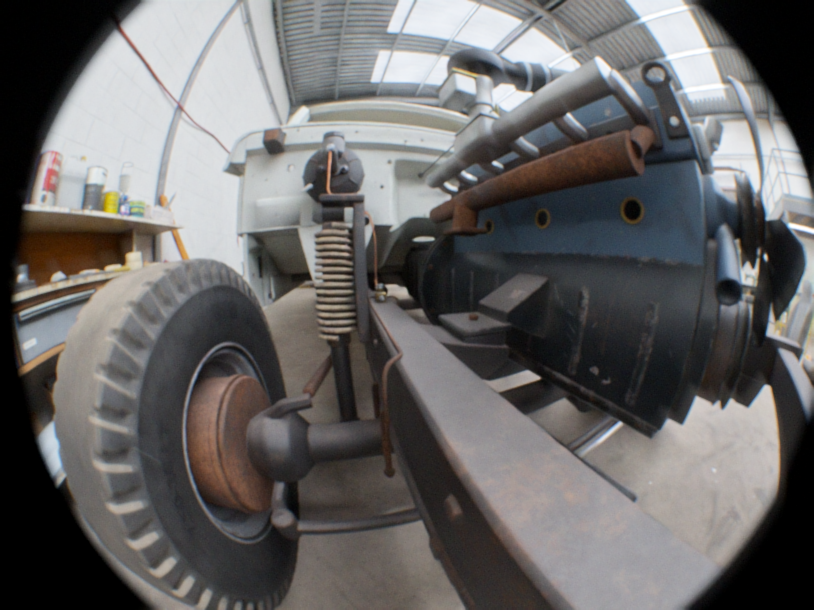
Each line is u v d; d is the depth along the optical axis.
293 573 0.249
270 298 1.026
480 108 0.381
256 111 2.675
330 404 1.135
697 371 0.137
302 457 0.343
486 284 0.590
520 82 0.369
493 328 0.357
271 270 1.019
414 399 0.180
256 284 0.908
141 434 0.092
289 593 0.197
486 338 0.362
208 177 1.813
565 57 2.972
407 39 3.242
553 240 0.407
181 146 1.131
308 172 0.667
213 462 0.217
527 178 0.312
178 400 0.181
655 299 0.201
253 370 0.513
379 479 0.683
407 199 1.019
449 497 0.111
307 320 2.782
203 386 0.308
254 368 0.512
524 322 0.382
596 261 0.313
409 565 0.358
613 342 0.264
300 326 2.522
